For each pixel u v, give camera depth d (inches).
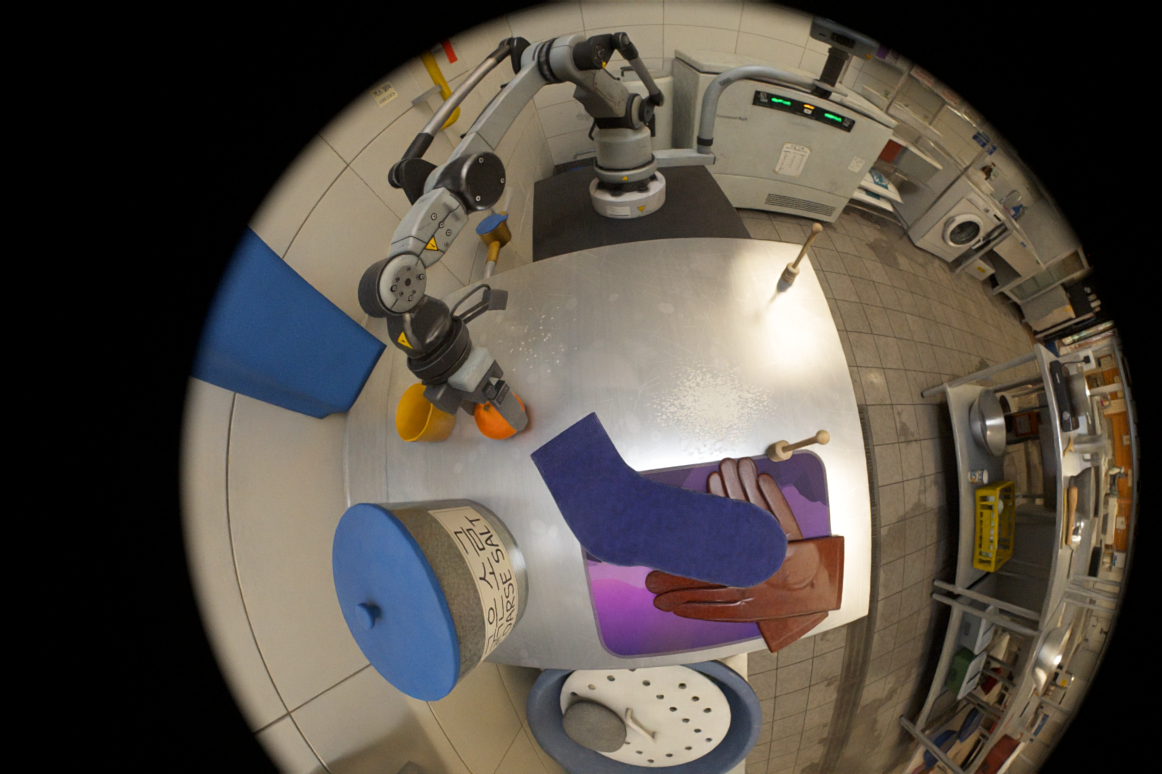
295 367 4.02
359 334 6.62
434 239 4.19
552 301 12.32
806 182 34.46
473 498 12.03
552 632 11.83
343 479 8.92
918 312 46.75
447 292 18.90
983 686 33.60
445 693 5.81
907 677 43.83
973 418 35.06
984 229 24.13
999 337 47.01
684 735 19.51
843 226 47.57
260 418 3.67
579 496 11.68
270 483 4.44
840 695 44.00
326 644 5.79
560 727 20.13
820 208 41.37
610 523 11.64
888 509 45.29
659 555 11.37
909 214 41.99
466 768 10.85
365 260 8.44
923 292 47.02
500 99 2.56
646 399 12.15
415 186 3.26
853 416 12.13
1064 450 11.90
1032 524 27.64
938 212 31.10
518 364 12.22
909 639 44.26
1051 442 22.46
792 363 12.20
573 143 38.11
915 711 43.22
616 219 15.36
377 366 10.94
